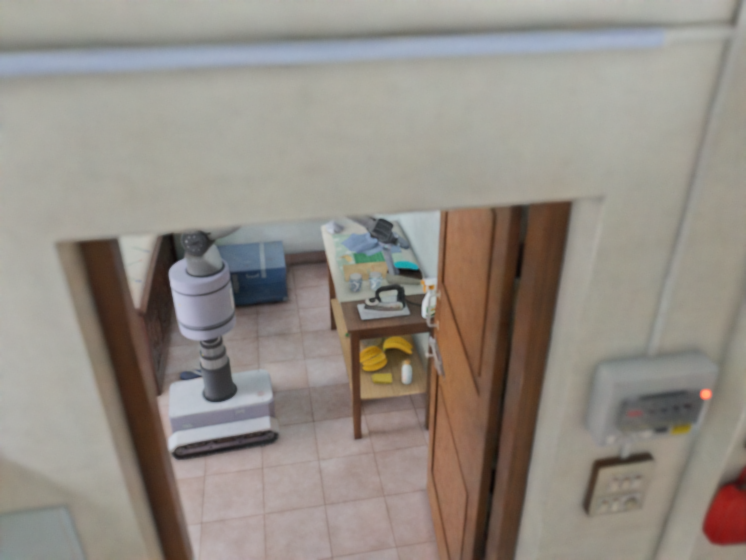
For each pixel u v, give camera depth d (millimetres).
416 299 3421
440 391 2715
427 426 3652
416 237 3791
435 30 1026
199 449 3481
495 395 1795
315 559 2949
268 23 976
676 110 1175
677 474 1730
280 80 1022
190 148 1051
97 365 1280
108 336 1339
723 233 1340
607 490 1654
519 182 1193
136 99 998
